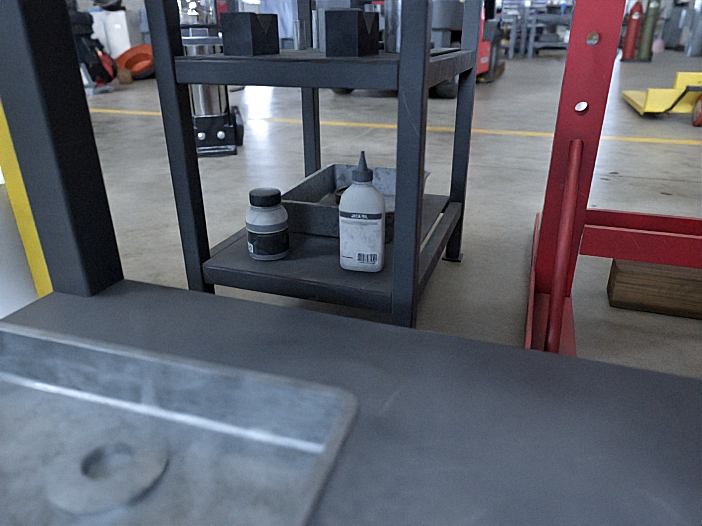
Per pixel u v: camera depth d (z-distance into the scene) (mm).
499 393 518
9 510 388
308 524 365
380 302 819
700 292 1016
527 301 1113
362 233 842
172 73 778
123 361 483
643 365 899
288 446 447
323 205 985
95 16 6850
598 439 459
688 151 2495
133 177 2077
